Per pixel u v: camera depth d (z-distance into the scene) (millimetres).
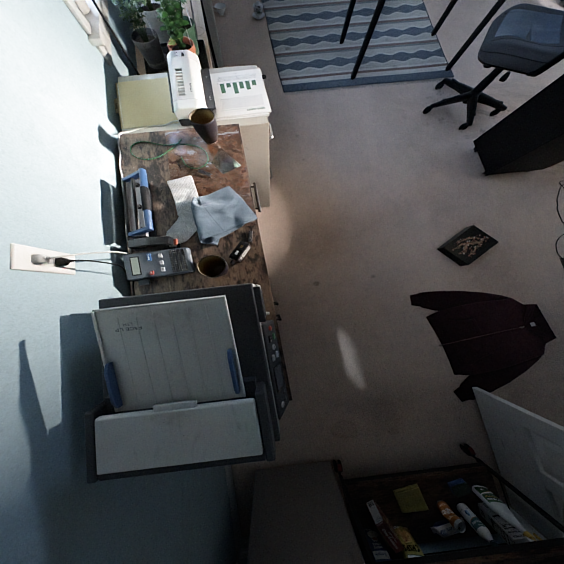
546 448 916
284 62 1638
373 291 1338
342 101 1582
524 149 1195
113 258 585
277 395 409
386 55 1649
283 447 1188
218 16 1724
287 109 1570
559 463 880
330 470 1076
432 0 1751
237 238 630
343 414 1216
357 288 1341
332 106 1575
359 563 708
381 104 1577
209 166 670
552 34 1103
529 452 985
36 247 391
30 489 317
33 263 376
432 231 1406
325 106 1575
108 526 425
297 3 1740
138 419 332
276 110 1569
